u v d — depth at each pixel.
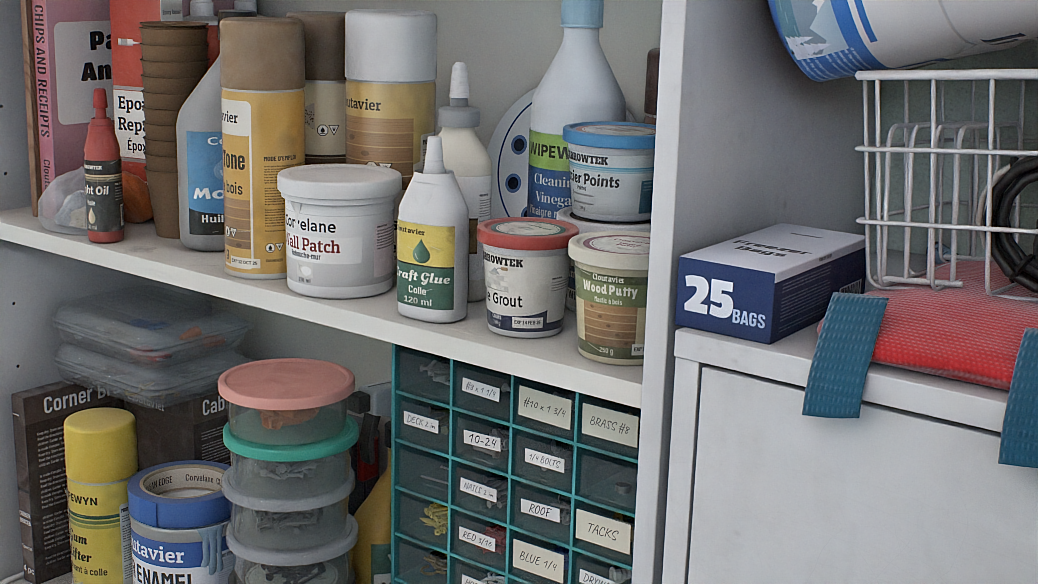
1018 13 0.711
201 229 1.133
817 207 0.951
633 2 1.116
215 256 1.129
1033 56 0.938
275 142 1.034
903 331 0.729
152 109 1.157
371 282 1.011
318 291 1.004
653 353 0.820
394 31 1.040
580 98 1.016
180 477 1.281
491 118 1.228
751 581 0.789
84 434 1.219
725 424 0.780
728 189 0.842
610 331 0.861
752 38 0.833
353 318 0.976
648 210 0.964
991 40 0.741
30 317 1.334
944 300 0.760
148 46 1.146
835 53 0.777
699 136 0.802
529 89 1.196
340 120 1.104
